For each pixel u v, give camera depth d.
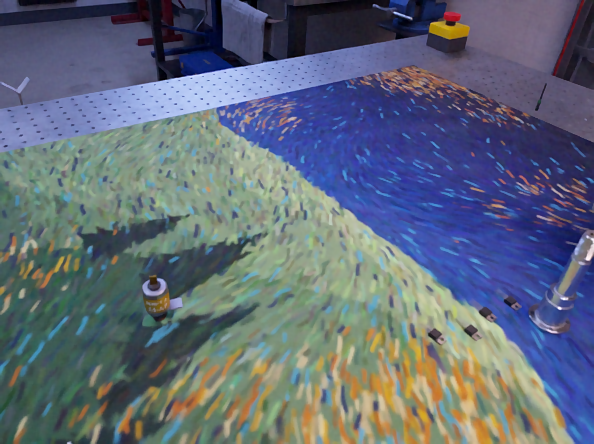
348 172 0.691
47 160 0.678
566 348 0.453
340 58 1.093
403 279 0.518
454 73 1.050
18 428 0.366
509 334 0.464
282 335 0.449
